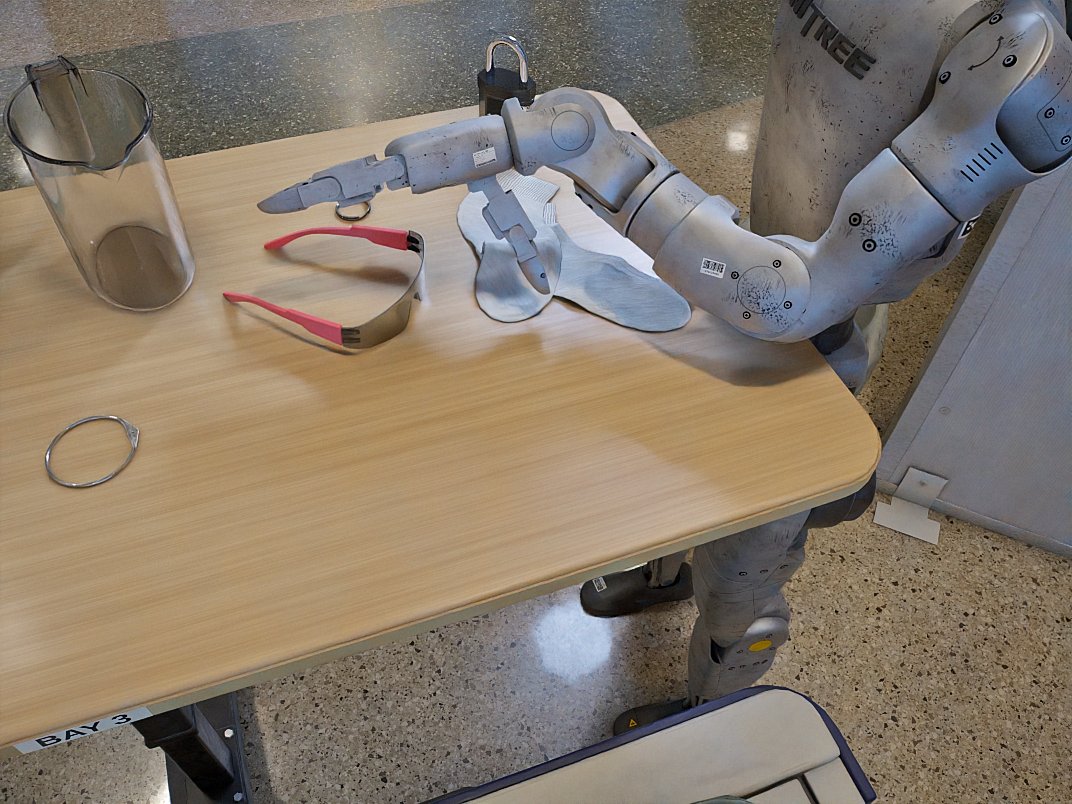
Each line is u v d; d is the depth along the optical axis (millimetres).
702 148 2376
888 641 1421
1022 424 1379
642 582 1424
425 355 622
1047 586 1495
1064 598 1480
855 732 1319
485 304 656
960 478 1518
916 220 500
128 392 592
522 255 611
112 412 579
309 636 477
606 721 1324
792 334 558
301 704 1328
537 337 637
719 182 2271
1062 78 454
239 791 1160
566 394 601
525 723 1319
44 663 461
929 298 1992
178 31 2766
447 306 656
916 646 1416
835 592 1480
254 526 523
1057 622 1449
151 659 465
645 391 604
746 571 857
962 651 1411
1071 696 1361
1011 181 488
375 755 1280
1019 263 1189
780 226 703
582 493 546
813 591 1481
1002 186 490
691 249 563
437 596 496
